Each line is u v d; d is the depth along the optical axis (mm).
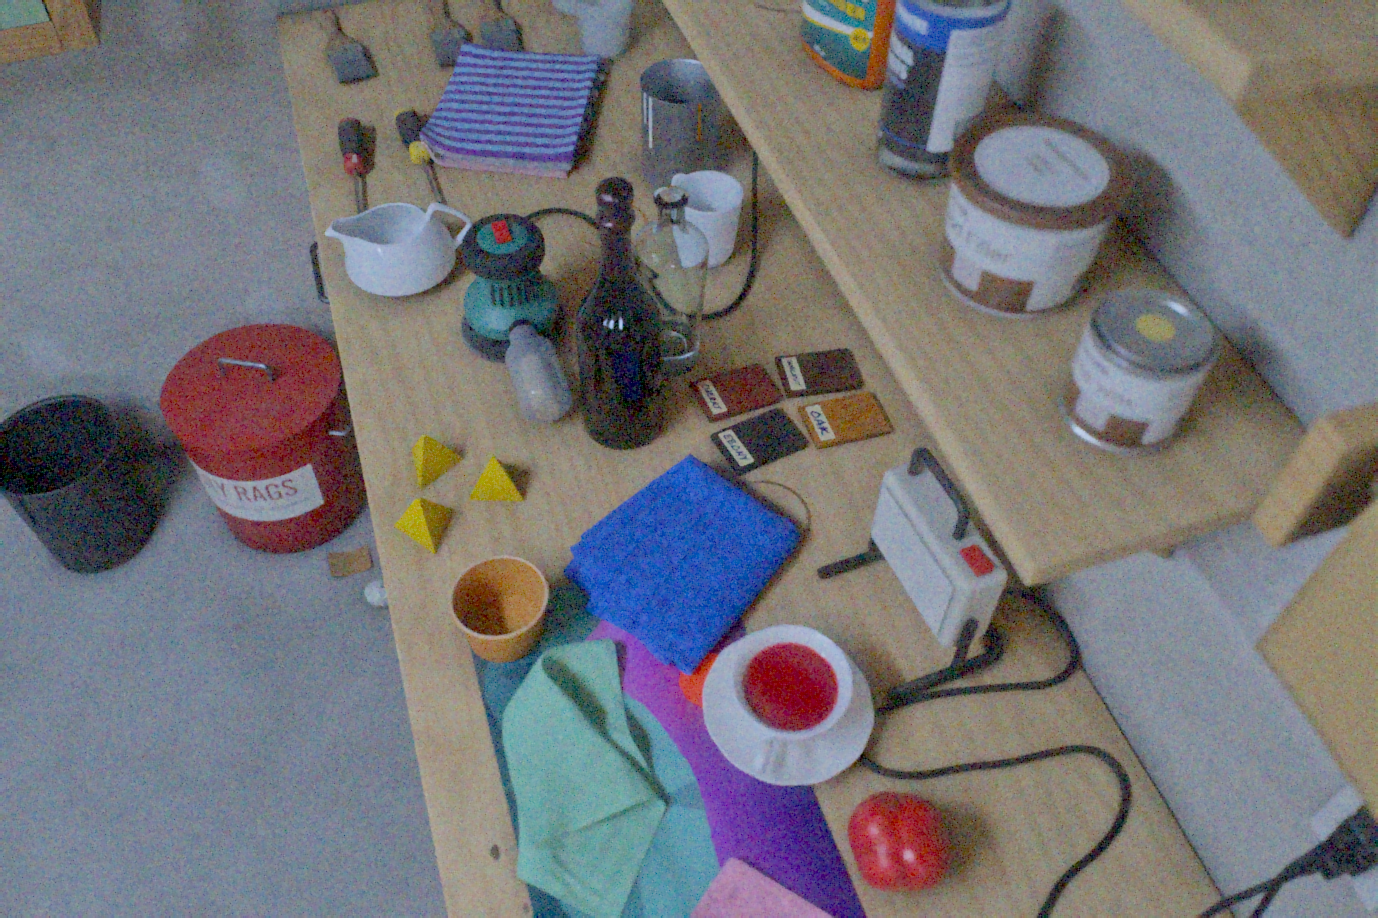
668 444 1235
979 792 984
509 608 1089
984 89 827
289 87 1672
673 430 1248
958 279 788
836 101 954
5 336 2081
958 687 1049
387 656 2083
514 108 1604
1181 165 782
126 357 2203
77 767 1938
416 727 1019
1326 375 699
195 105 1879
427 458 1184
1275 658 573
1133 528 671
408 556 1138
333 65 1689
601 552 1110
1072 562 662
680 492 1156
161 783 1922
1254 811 866
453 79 1662
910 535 1000
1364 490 544
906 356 761
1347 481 530
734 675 984
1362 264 652
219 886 1812
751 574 1095
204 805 1899
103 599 2157
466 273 1412
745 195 1517
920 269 818
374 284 1351
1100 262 824
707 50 1003
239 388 2027
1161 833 961
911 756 1005
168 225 2025
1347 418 513
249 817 1887
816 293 1393
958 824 966
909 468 1012
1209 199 763
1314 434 518
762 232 1468
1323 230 675
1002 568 954
